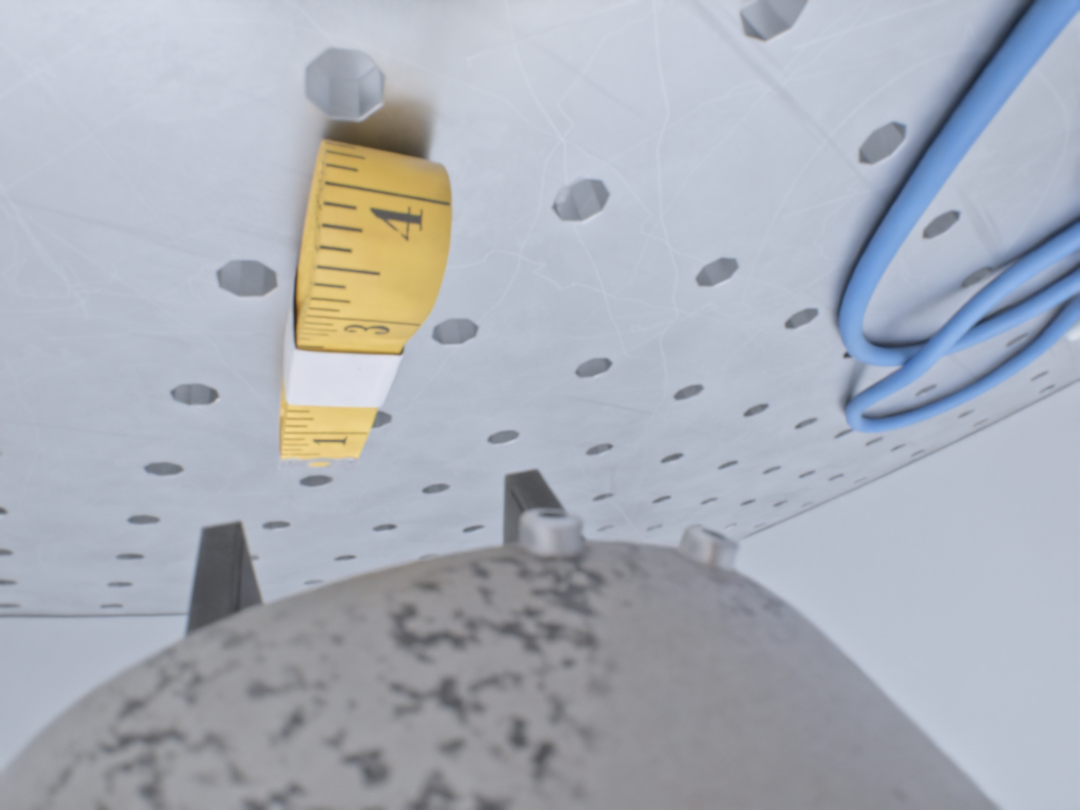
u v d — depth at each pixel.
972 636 0.389
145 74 0.076
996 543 0.389
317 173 0.094
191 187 0.094
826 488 0.444
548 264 0.136
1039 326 0.251
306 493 0.219
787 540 0.516
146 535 0.220
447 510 0.273
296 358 0.108
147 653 0.317
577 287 0.146
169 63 0.076
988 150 0.133
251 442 0.175
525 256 0.131
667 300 0.160
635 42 0.091
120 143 0.084
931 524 0.426
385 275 0.089
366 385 0.121
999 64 0.103
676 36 0.092
